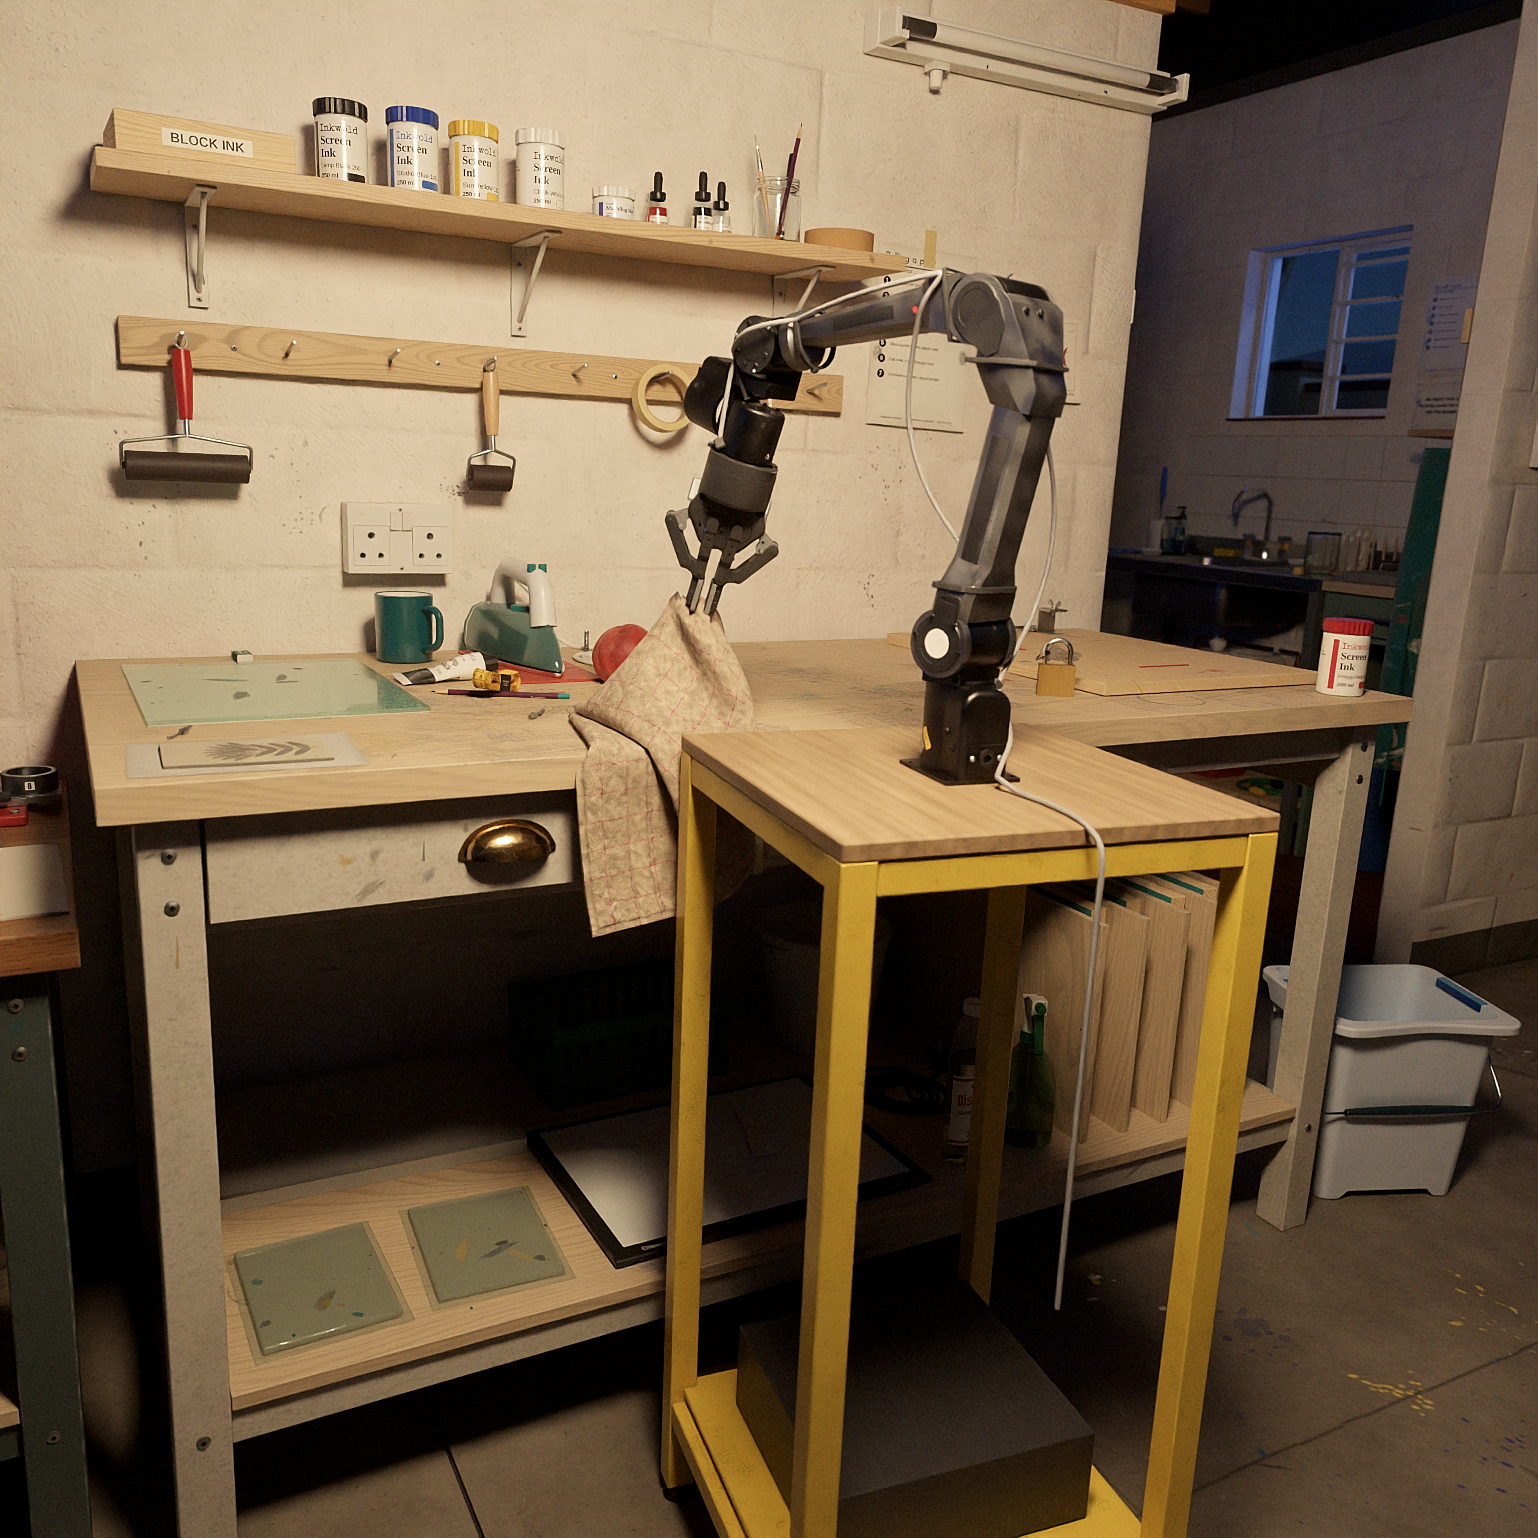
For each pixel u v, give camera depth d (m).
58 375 1.716
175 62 1.703
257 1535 1.464
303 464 1.877
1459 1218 2.207
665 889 1.417
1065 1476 1.316
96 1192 1.965
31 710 1.787
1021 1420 1.329
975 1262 1.610
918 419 2.327
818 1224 1.058
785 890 2.425
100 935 1.888
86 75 1.662
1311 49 4.607
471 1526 1.487
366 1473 1.557
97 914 1.879
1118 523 5.736
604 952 2.278
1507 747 3.201
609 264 2.019
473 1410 1.666
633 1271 1.595
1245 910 1.137
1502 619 3.086
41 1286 1.340
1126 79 2.288
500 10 1.871
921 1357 1.416
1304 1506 1.570
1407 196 4.442
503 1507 1.515
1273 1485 1.600
